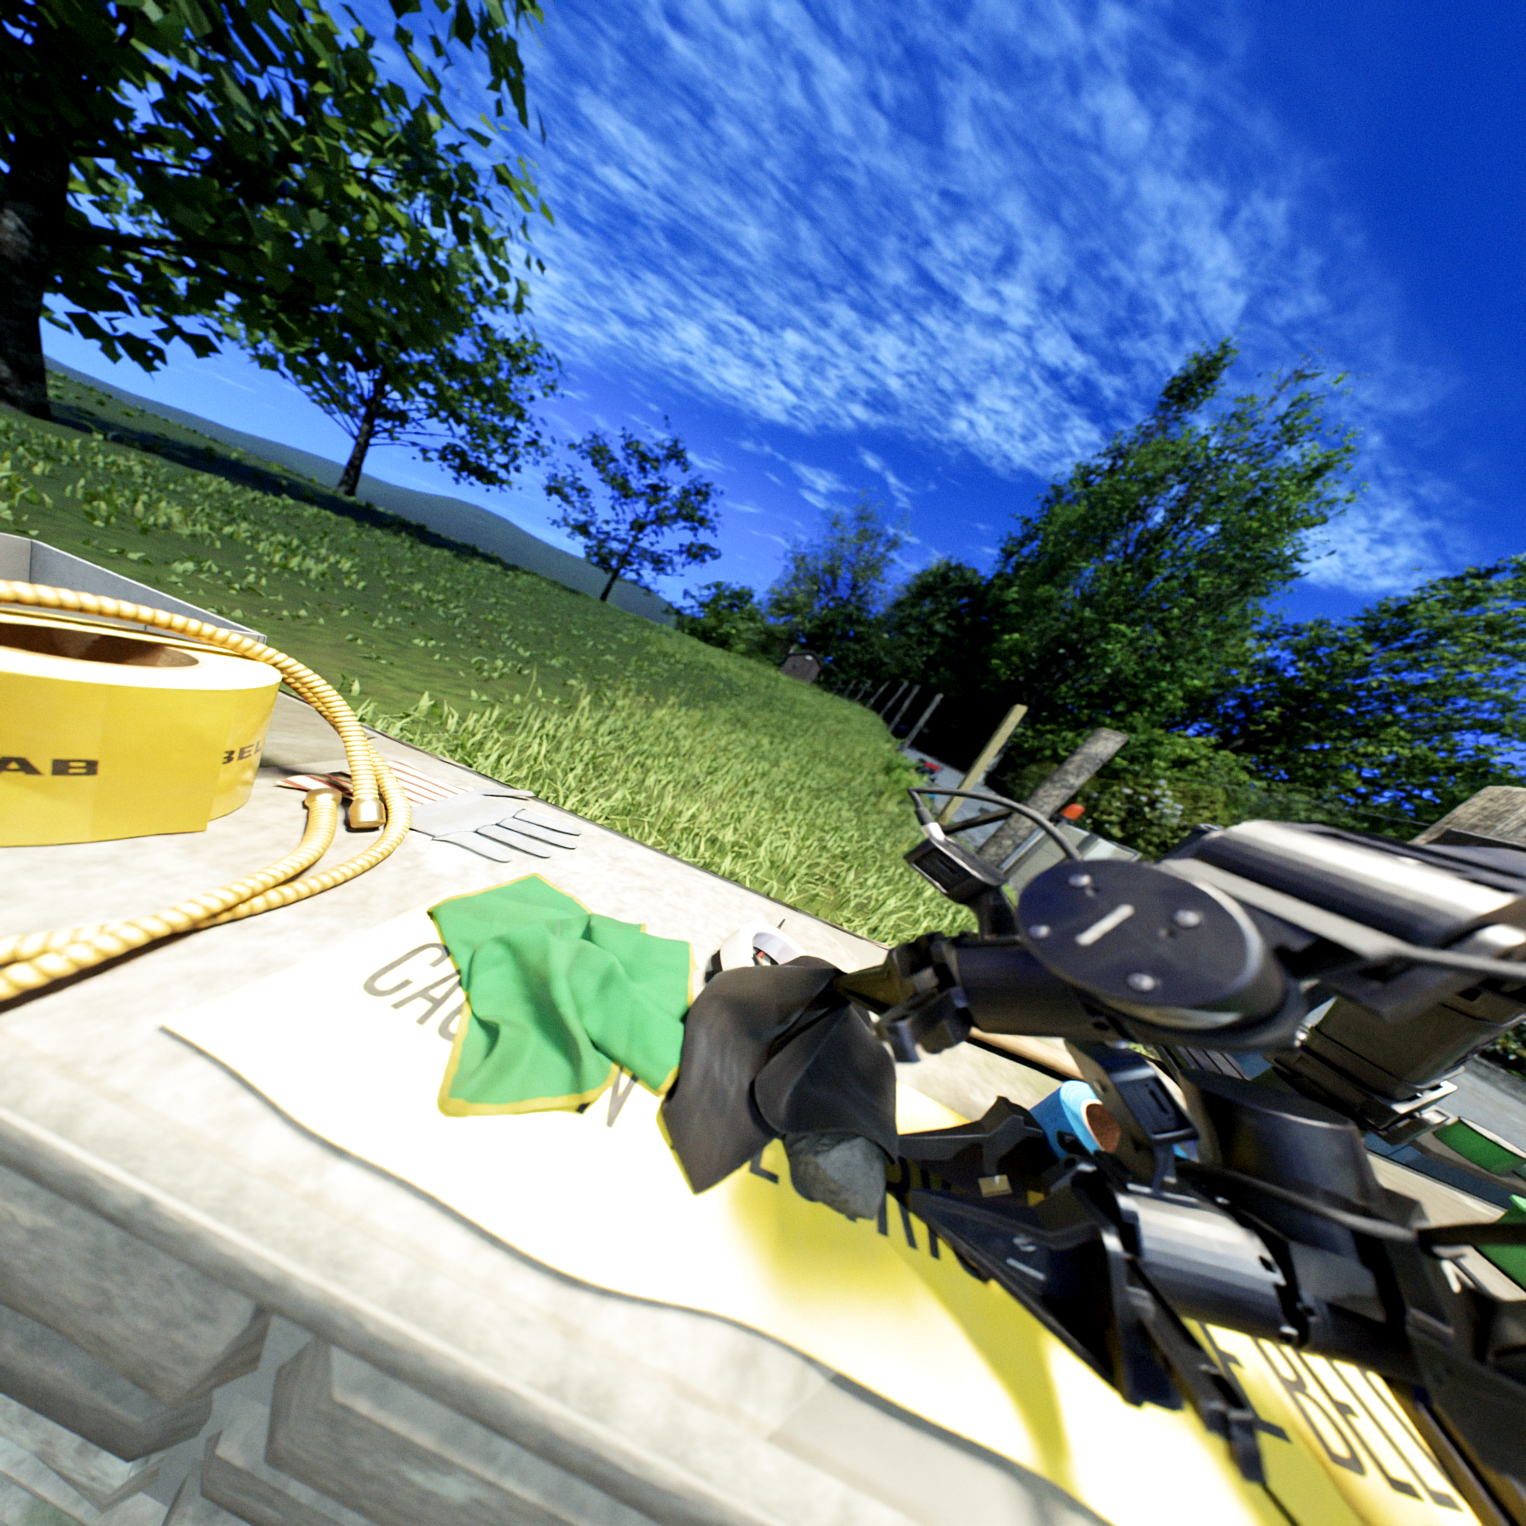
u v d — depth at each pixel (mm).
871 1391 164
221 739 263
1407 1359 158
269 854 291
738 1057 265
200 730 254
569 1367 142
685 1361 154
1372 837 187
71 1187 158
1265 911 134
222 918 230
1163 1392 145
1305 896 146
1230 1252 178
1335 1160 183
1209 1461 173
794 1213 202
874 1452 151
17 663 203
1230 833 172
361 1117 178
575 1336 151
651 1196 188
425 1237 159
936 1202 197
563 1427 140
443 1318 143
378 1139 173
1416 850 175
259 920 244
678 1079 240
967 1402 164
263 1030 194
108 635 266
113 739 230
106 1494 267
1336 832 177
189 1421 241
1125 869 142
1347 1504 176
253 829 307
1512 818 792
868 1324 175
